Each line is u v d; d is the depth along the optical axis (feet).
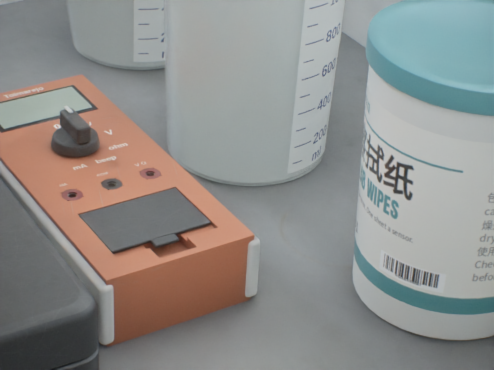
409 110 2.004
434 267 2.116
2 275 1.880
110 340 2.126
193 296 2.191
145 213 2.239
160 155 2.409
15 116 2.504
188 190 2.310
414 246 2.113
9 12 3.254
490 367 2.140
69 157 2.387
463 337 2.189
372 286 2.228
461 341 2.197
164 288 2.145
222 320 2.217
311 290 2.304
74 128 2.366
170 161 2.392
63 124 2.408
